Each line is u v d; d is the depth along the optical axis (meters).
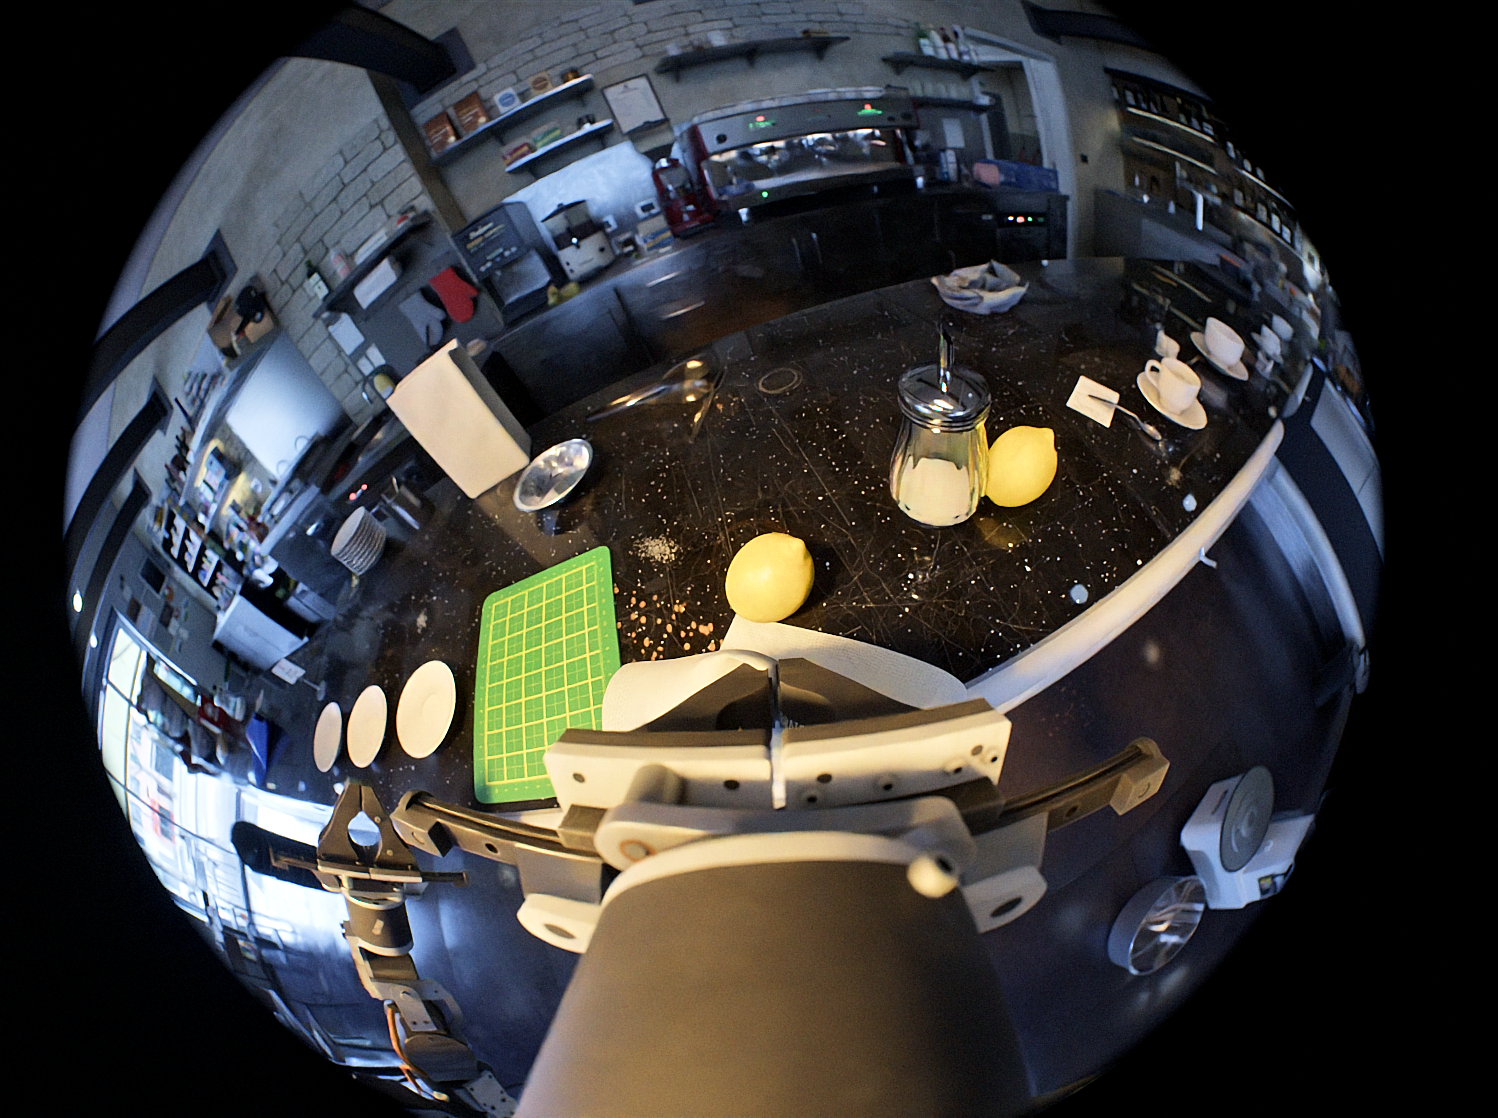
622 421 0.567
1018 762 0.817
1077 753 0.750
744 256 1.391
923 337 0.487
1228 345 0.223
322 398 1.472
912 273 1.537
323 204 0.751
